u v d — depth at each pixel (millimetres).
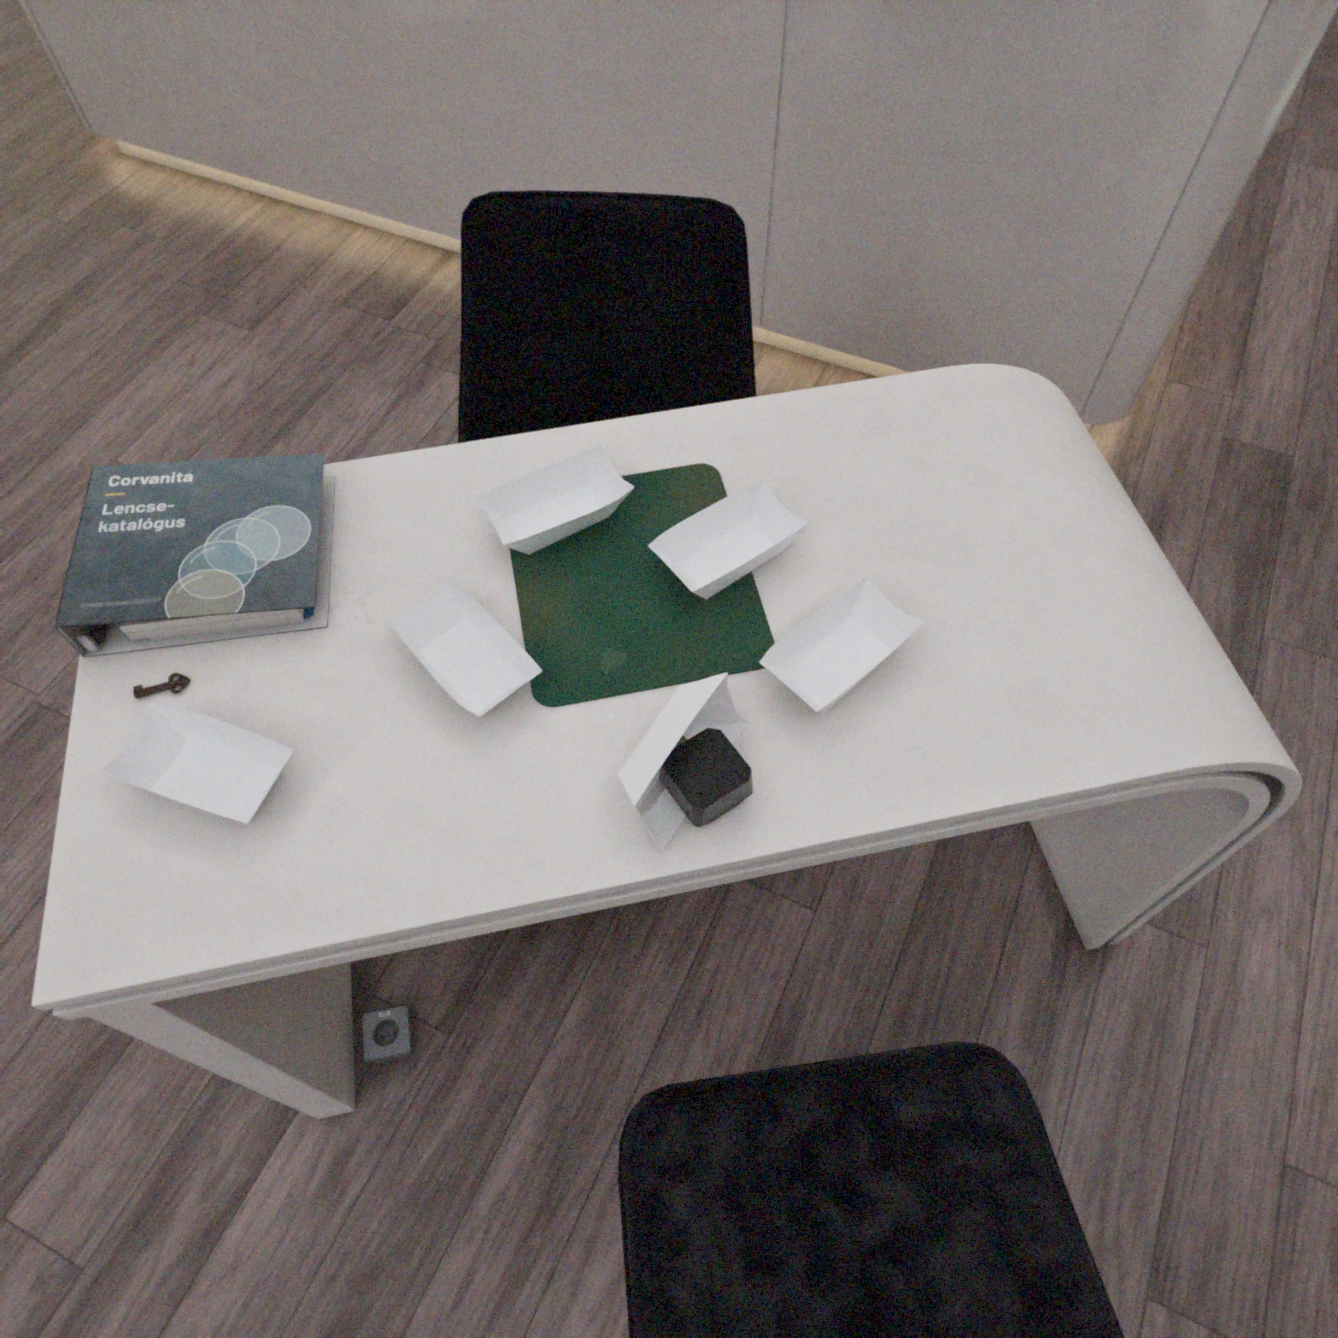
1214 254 2586
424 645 1042
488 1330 1339
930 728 983
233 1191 1433
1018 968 1593
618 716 995
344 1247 1394
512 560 1101
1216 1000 1562
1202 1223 1397
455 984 1590
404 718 996
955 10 1618
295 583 1039
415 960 1611
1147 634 1049
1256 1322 1334
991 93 1693
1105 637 1040
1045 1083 1499
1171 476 2166
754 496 1113
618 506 1143
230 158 2636
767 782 953
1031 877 1675
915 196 1895
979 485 1157
